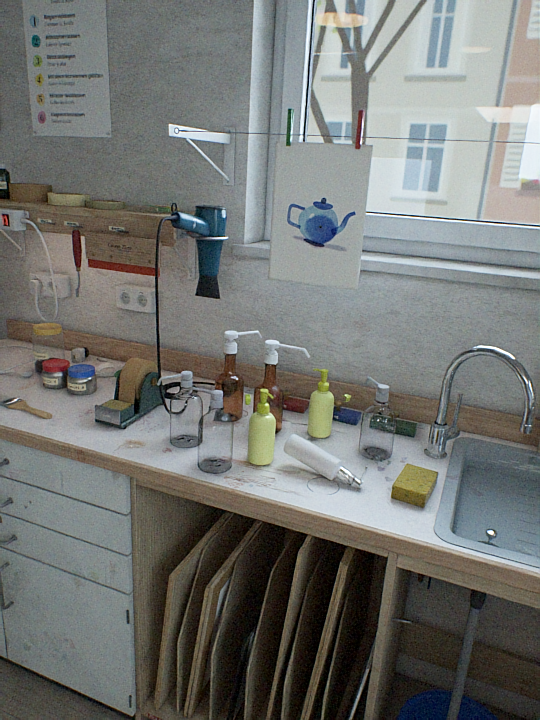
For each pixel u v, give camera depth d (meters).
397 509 1.139
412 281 1.479
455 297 1.449
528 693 1.648
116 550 1.364
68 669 1.573
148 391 1.485
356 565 1.417
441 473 1.287
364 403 1.592
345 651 1.483
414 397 1.532
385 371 1.575
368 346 1.574
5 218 1.598
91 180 1.768
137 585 1.400
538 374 1.424
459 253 1.547
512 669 1.646
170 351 1.796
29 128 1.802
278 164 1.223
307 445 1.246
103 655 1.496
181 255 1.720
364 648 1.767
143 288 1.776
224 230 1.456
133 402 1.464
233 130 1.543
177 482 1.217
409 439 1.444
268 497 1.155
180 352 1.785
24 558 1.509
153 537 1.432
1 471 1.445
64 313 1.961
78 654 1.537
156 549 1.458
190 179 1.638
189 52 1.535
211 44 1.506
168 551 1.523
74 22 1.638
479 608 1.154
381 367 1.577
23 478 1.420
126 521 1.324
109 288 1.858
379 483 1.231
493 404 1.487
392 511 1.131
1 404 1.497
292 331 1.650
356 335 1.578
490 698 1.724
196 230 1.378
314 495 1.171
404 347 1.536
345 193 1.186
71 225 1.518
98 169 1.747
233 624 1.513
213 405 1.206
